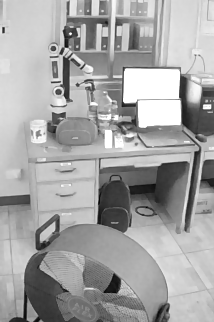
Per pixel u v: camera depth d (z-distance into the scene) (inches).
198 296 93.08
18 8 103.34
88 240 65.21
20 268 100.52
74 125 99.40
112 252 63.26
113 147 100.87
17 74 111.59
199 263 105.05
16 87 113.17
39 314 74.31
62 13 106.35
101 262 60.54
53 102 105.90
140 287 61.22
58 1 104.80
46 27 107.73
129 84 110.57
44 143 101.65
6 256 104.64
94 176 100.73
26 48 108.96
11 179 125.37
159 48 119.31
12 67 110.32
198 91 106.23
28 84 113.70
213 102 106.84
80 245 63.94
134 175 135.85
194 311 88.30
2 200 127.41
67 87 108.87
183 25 116.94
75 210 103.78
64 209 103.02
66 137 98.68
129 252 64.68
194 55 120.61
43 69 112.88
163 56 119.43
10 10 103.01
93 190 102.41
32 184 98.10
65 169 97.89
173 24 116.10
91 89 102.89
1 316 84.21
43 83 114.69
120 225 113.78
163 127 110.46
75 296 66.15
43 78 114.04
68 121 99.30
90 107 102.10
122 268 61.35
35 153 95.80
